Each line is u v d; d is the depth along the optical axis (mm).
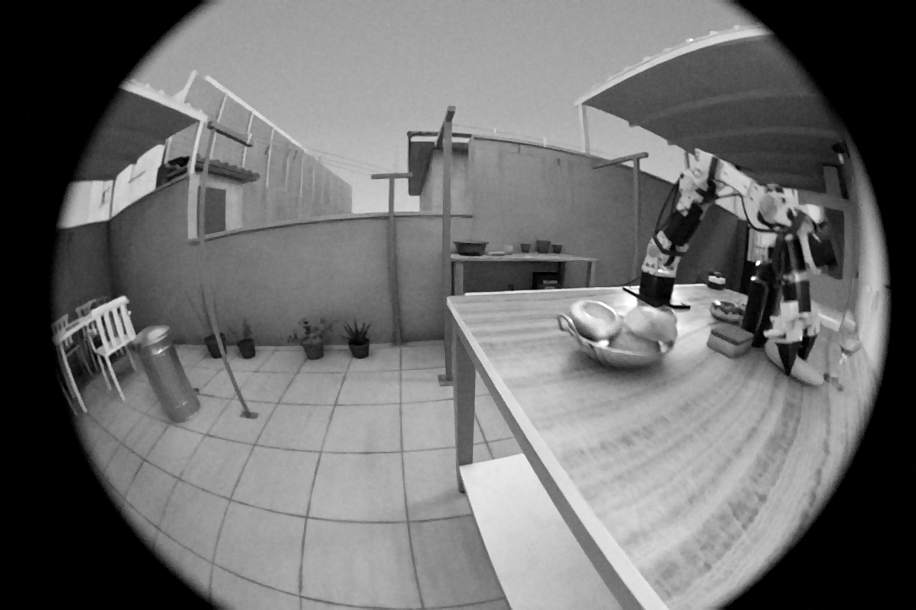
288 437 982
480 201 2034
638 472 129
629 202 2341
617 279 2579
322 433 1070
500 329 416
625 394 228
